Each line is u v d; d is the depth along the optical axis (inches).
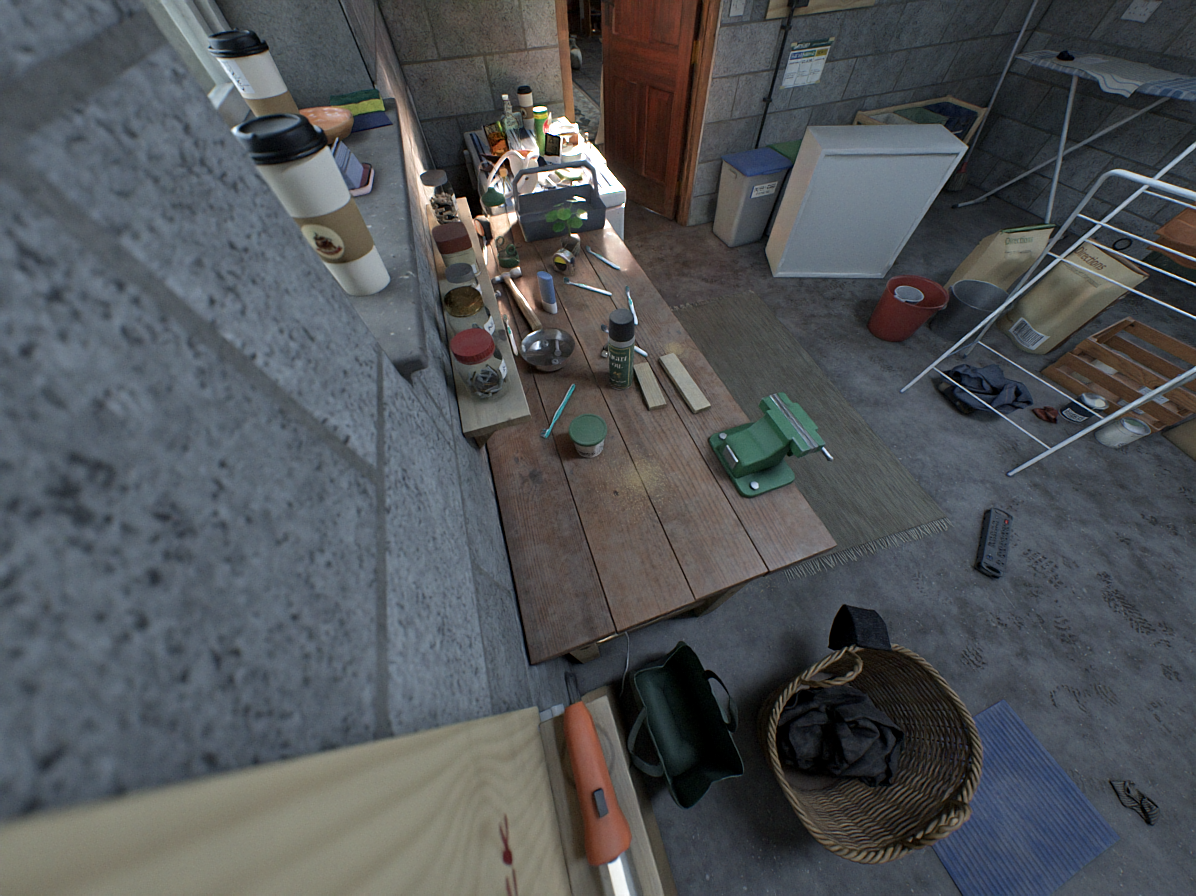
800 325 94.31
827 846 34.39
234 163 9.20
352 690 7.75
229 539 6.01
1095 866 42.64
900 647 42.76
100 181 5.68
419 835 7.12
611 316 31.92
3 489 3.75
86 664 3.95
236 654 5.56
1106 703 50.69
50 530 3.99
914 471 70.69
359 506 10.16
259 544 6.55
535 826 14.01
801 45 93.43
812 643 55.40
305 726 6.37
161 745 4.37
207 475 5.97
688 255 113.14
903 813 37.92
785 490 31.47
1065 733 49.06
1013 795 45.76
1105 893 41.54
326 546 8.30
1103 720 49.71
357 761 6.11
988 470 70.41
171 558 5.08
